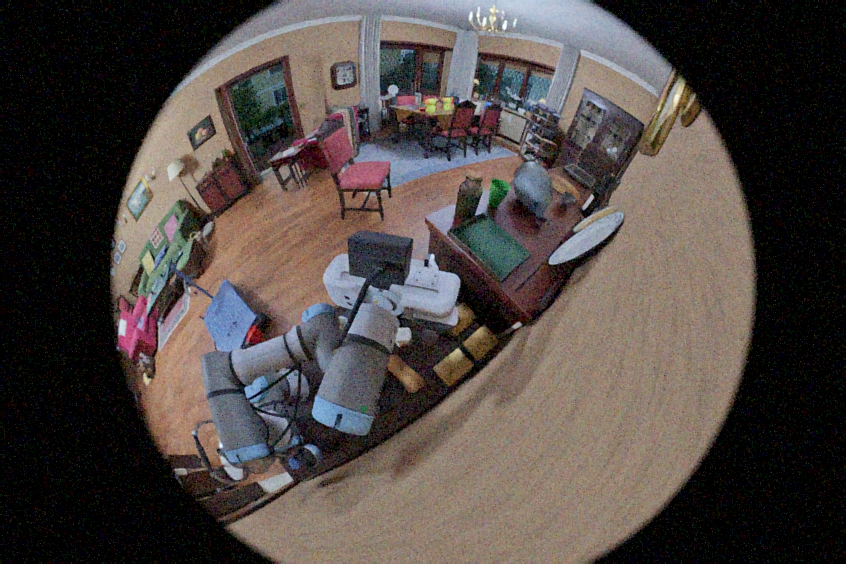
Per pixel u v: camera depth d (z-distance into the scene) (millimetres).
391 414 461
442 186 2258
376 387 163
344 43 1189
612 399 72
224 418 96
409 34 1506
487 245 606
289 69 1079
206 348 934
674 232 90
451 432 236
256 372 175
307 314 252
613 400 70
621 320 128
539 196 630
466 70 2673
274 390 313
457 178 2400
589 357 139
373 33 1178
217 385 116
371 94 2487
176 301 1005
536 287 549
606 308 176
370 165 1543
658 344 62
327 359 222
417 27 1372
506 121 3281
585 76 1181
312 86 1674
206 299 1176
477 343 515
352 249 184
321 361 222
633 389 61
